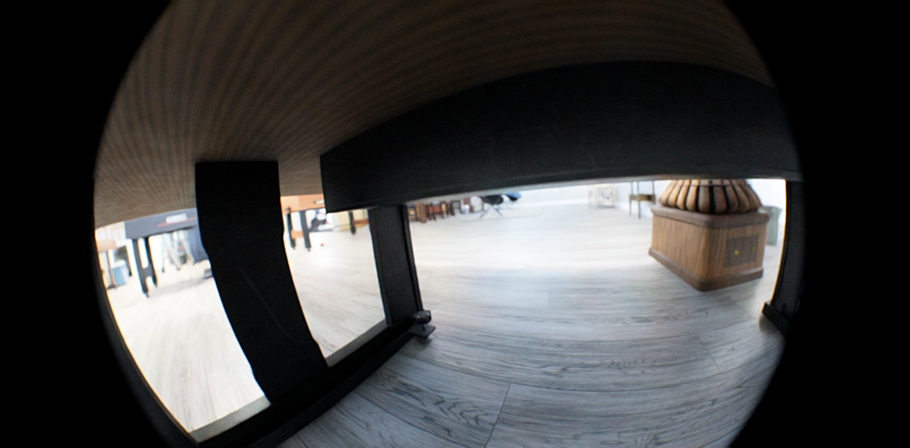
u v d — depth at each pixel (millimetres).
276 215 330
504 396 354
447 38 127
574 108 167
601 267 920
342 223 5310
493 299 821
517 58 156
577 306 643
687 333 308
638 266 813
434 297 910
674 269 625
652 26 69
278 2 52
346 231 5089
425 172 258
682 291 487
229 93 105
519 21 106
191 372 255
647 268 762
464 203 5968
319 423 277
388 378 440
